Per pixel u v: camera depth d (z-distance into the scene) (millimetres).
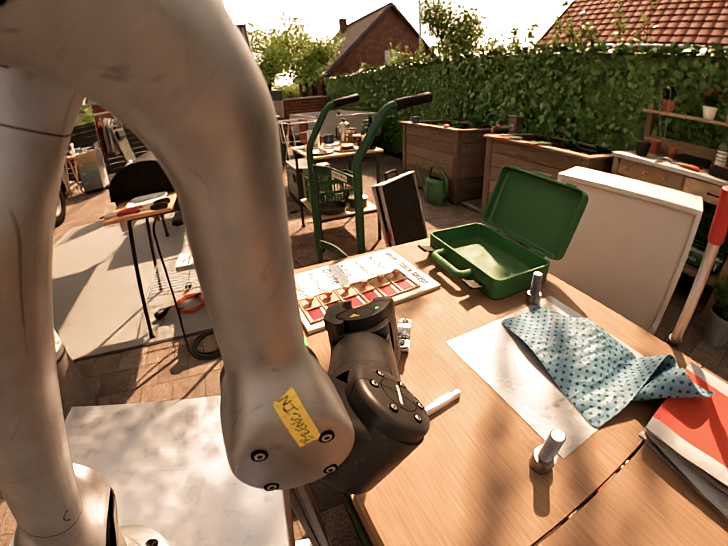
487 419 400
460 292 683
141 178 1383
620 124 2298
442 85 4374
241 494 290
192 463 319
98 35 58
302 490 507
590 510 263
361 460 181
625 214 1402
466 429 390
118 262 2559
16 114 75
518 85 3212
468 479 326
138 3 59
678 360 428
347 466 183
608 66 2224
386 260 809
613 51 2090
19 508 103
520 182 817
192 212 103
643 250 1368
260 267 115
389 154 6175
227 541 242
